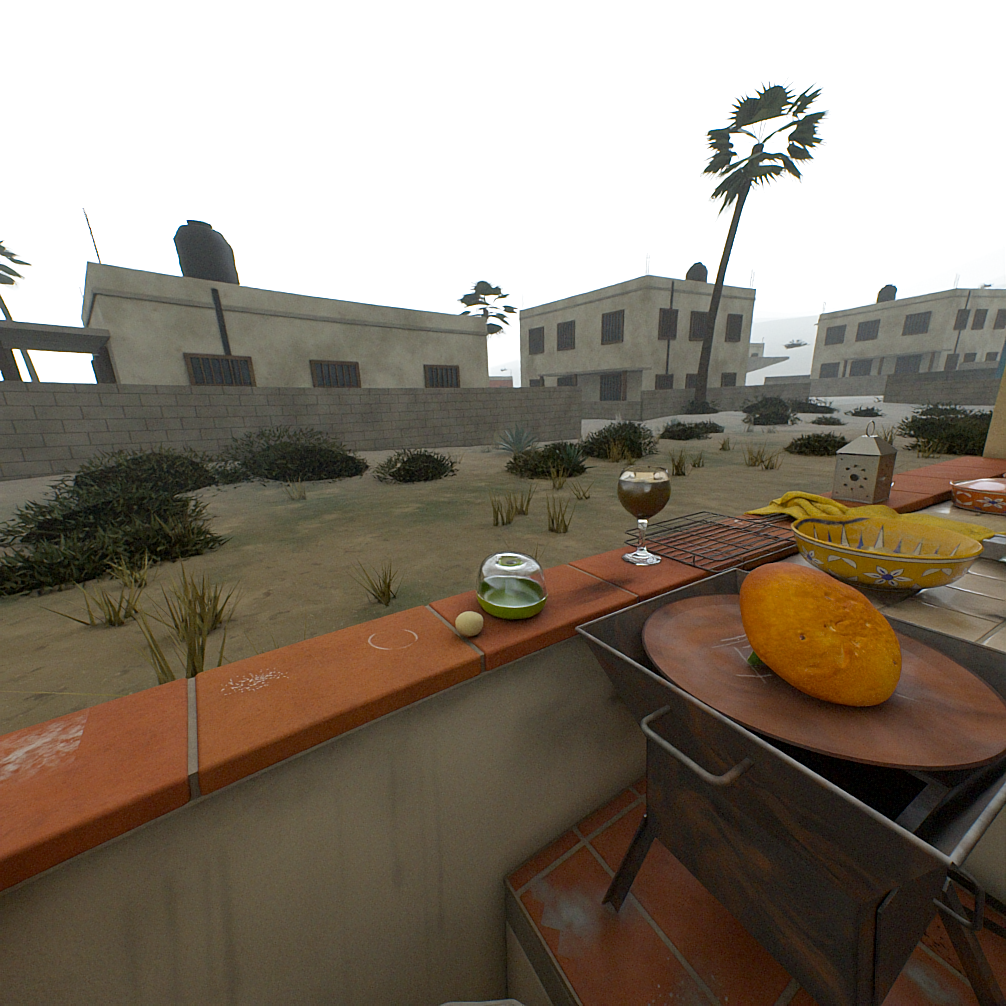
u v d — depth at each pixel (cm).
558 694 77.5
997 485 140.4
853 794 67.8
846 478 144.8
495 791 73.1
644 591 83.7
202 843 51.4
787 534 114.5
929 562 81.7
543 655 74.1
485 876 74.7
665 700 54.4
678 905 72.7
